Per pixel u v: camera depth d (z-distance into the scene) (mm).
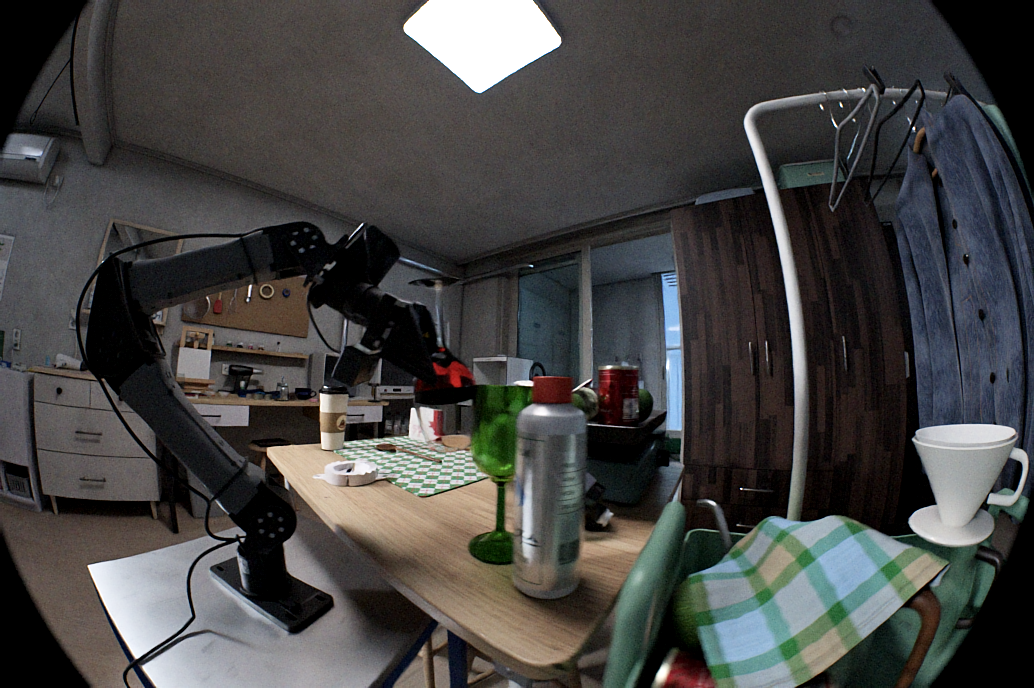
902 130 771
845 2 372
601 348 4112
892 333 910
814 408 1137
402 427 2857
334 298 365
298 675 165
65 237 744
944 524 86
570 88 1236
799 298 416
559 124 1482
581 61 1078
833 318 1117
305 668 177
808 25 580
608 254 3193
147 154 1140
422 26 874
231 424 1298
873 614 72
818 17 518
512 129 1536
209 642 155
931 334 321
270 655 176
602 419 496
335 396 723
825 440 1079
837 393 1073
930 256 309
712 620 146
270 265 321
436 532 358
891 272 917
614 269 3617
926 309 334
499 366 3076
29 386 467
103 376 172
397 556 292
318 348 2263
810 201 1197
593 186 2034
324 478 499
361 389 2390
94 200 886
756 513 1225
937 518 99
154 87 745
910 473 947
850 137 1038
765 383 1306
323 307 2311
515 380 2616
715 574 183
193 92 906
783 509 1145
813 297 1187
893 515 762
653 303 3738
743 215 1433
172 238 220
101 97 524
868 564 98
